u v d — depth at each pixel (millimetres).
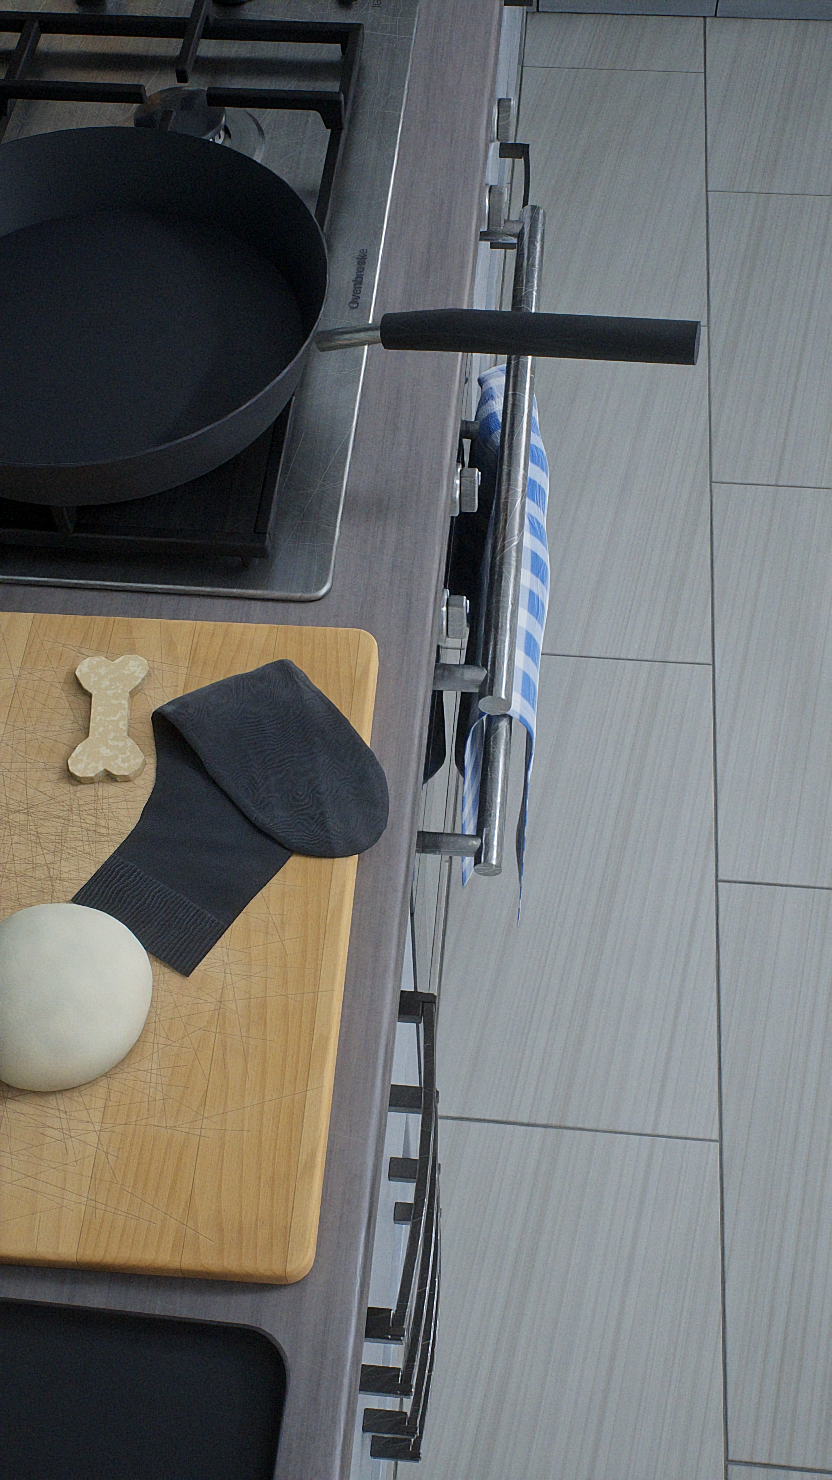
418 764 750
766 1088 1593
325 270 797
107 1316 598
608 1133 1573
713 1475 1399
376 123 1006
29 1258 609
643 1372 1448
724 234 2308
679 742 1824
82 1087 644
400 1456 1041
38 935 631
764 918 1698
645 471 2057
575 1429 1423
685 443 2082
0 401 812
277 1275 602
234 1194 618
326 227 924
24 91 971
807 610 1925
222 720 726
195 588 802
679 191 2365
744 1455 1408
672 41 2572
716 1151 1559
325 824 705
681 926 1695
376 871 716
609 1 2595
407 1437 954
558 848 1752
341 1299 612
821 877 1723
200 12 1006
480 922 1704
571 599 1944
